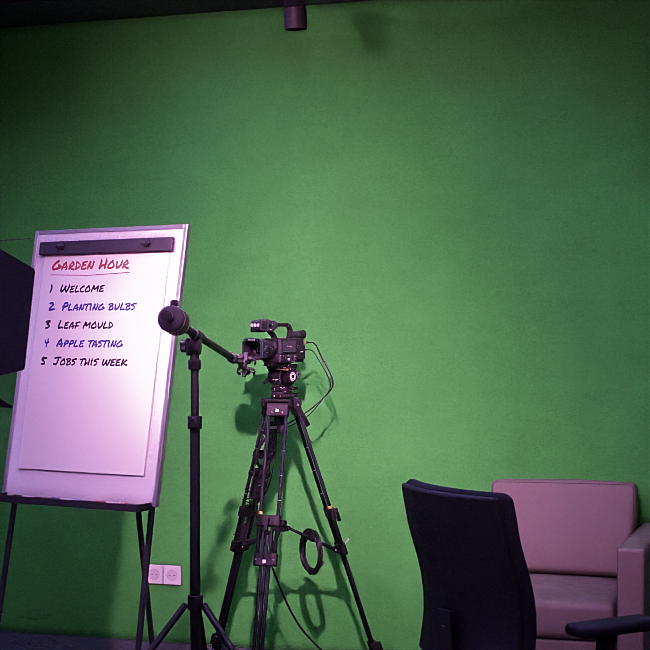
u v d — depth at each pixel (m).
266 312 6.612
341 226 6.502
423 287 6.386
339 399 6.506
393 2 6.425
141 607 5.264
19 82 6.999
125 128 6.827
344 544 6.200
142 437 5.367
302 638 6.563
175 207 6.750
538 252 6.230
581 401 6.175
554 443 6.211
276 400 6.108
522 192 6.251
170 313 4.371
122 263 5.562
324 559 6.530
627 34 6.113
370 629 6.464
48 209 6.953
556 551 5.946
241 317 6.650
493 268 6.290
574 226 6.183
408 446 6.409
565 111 6.193
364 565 6.472
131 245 5.537
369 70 6.460
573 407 6.186
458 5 6.335
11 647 6.668
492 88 6.290
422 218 6.387
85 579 6.896
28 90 6.984
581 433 6.175
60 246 5.690
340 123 6.502
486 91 6.298
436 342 6.369
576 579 5.837
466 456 6.329
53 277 5.718
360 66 6.473
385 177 6.438
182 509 6.742
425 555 3.925
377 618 6.454
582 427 6.174
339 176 6.504
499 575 3.688
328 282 6.521
